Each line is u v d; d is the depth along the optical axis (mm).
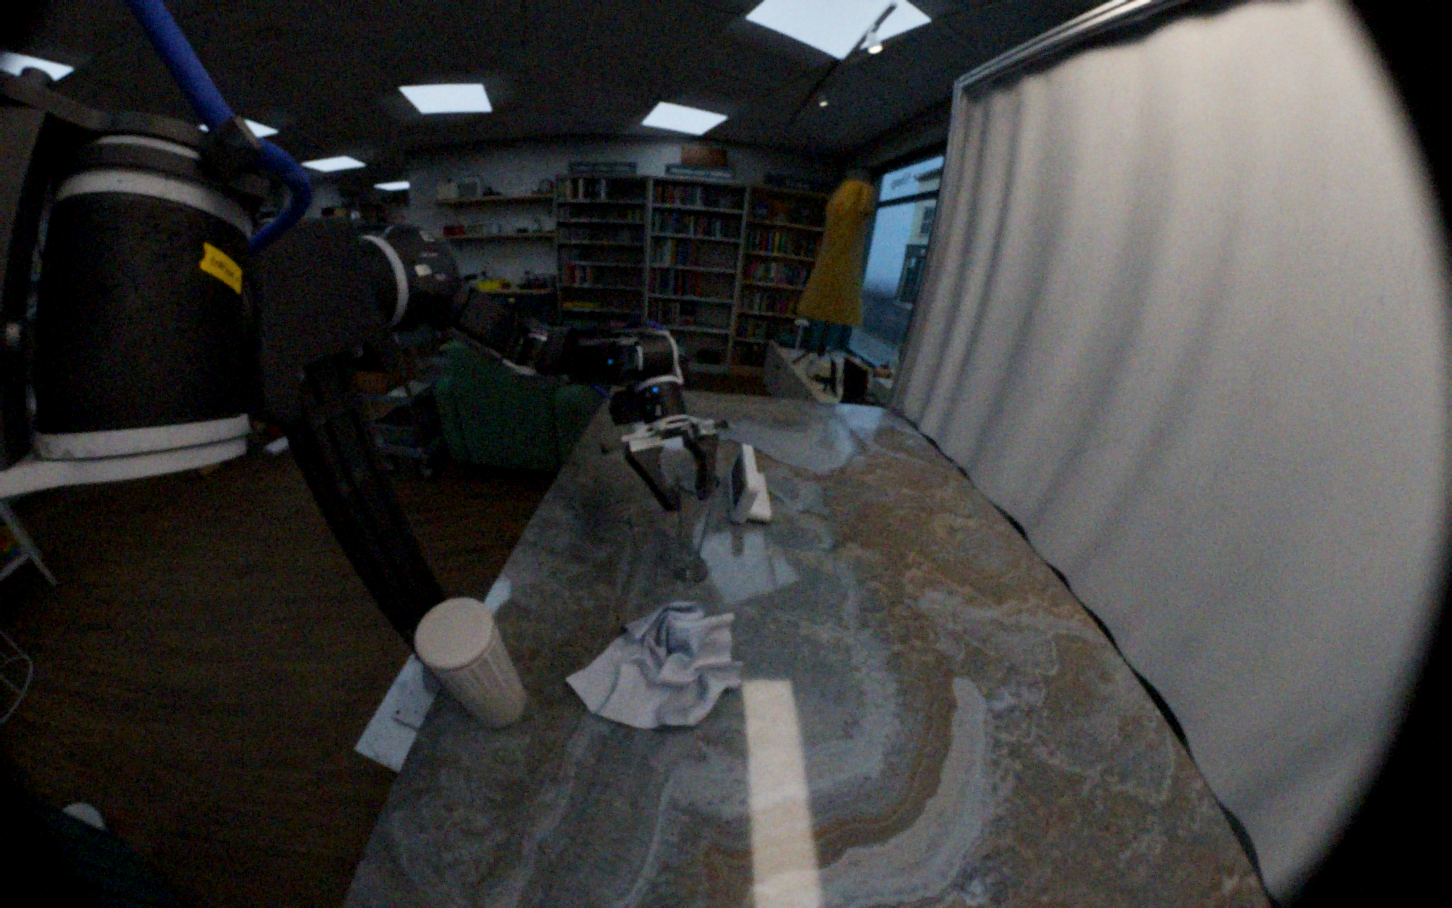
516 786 212
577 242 3101
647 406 408
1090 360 427
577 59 1519
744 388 3353
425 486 1680
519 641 339
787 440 806
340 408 259
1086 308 426
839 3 910
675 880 162
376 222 5170
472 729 247
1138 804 121
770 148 2942
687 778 237
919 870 151
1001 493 602
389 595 338
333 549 1197
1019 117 493
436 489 1672
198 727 399
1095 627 333
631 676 307
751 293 3336
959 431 754
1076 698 253
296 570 1047
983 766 219
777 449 765
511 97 1948
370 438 299
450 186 2902
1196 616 198
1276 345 134
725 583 440
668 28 1232
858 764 243
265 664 685
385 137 2290
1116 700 232
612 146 2965
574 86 1861
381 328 277
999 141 570
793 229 3259
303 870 273
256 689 603
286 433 239
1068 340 464
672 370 447
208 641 636
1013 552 489
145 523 869
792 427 869
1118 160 314
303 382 219
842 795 220
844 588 437
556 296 3435
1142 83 225
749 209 2968
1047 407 511
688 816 208
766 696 309
